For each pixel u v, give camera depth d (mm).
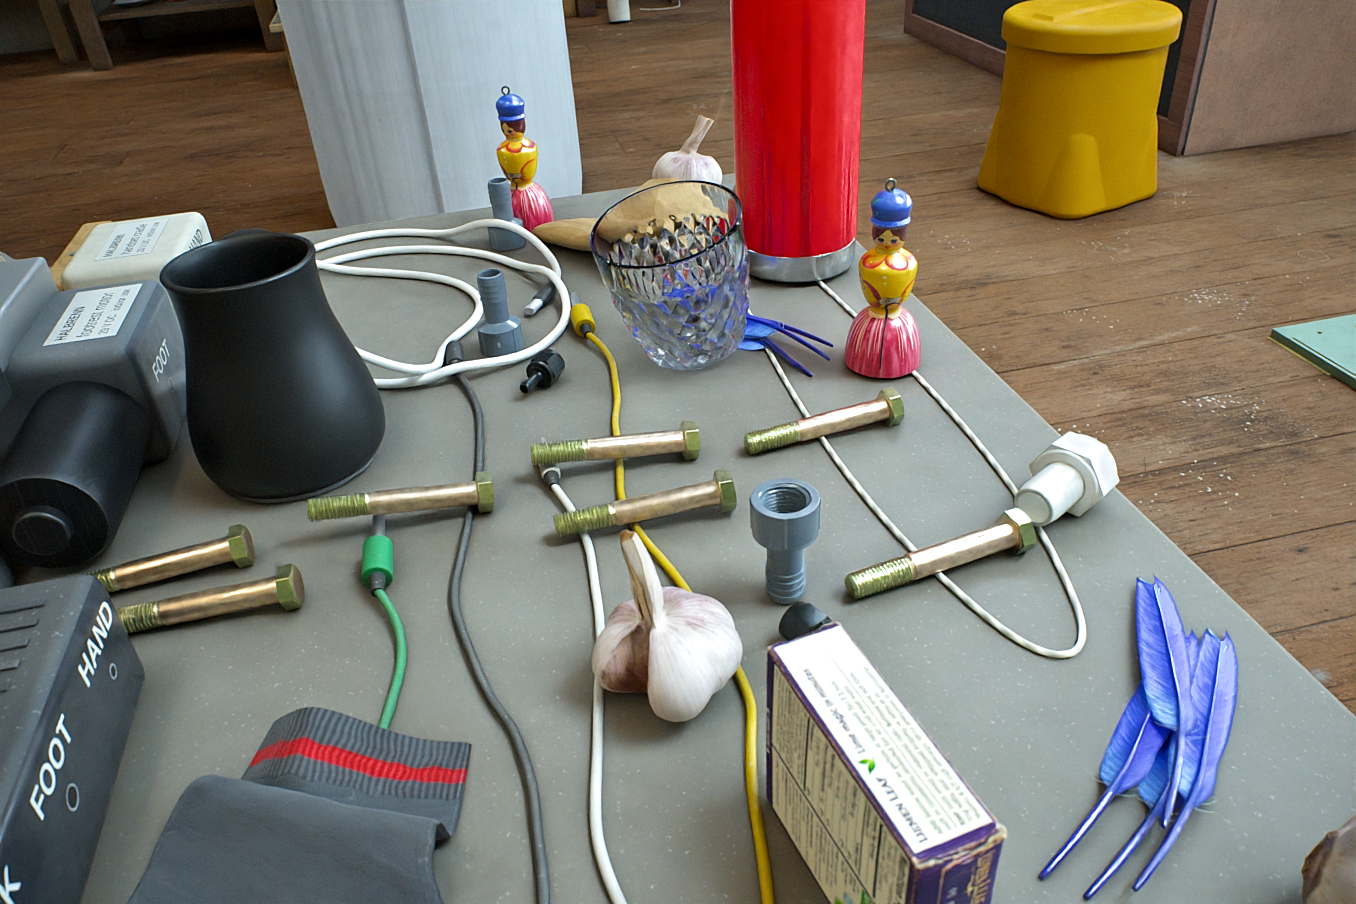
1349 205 2208
